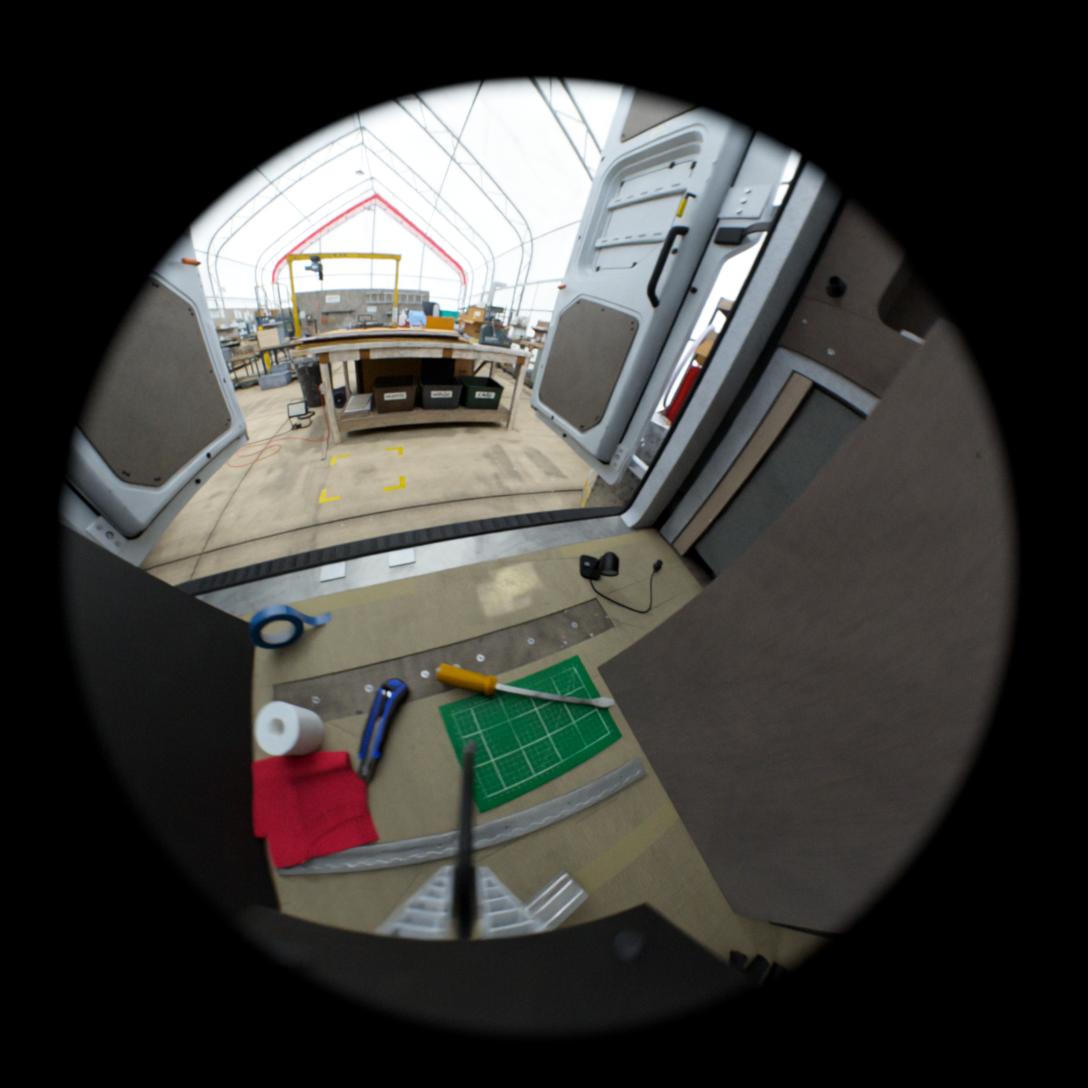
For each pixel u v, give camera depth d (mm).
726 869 185
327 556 523
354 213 3772
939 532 66
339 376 3267
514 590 523
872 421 101
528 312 5073
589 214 509
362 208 3743
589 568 605
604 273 662
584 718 383
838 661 144
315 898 100
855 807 89
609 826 265
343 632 366
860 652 126
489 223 3858
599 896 185
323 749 240
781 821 151
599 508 943
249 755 177
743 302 292
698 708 283
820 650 162
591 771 325
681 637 311
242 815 116
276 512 1137
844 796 103
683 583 677
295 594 372
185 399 298
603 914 164
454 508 1546
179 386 261
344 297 4678
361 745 253
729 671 251
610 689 424
